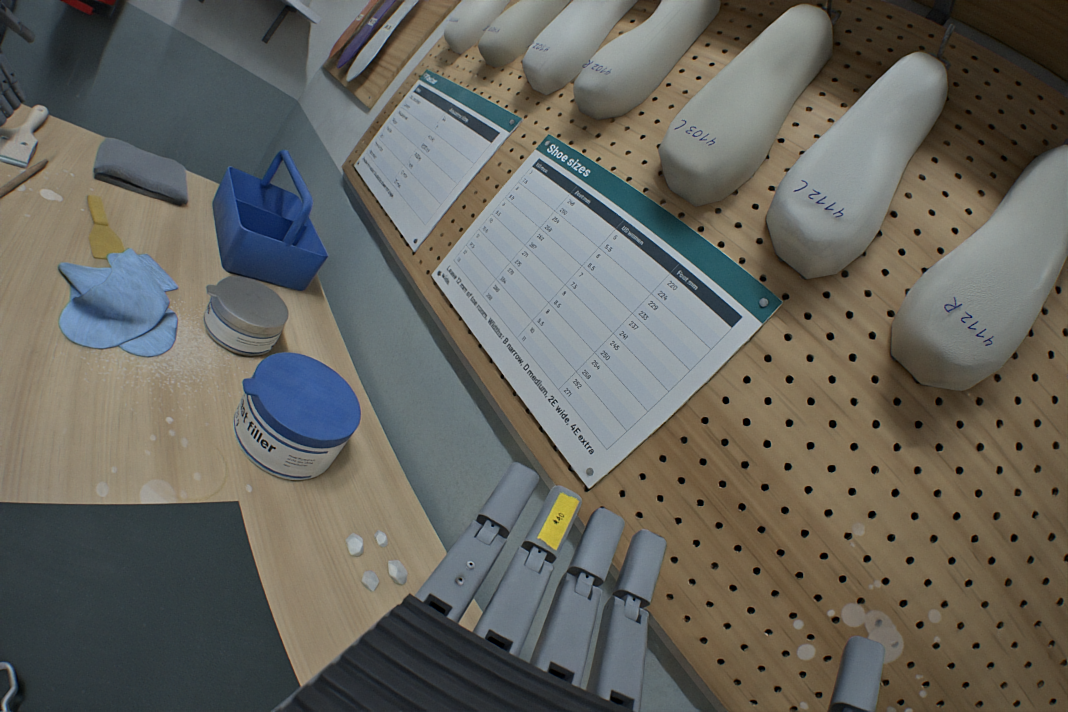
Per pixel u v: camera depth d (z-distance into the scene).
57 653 0.111
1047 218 0.149
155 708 0.134
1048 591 0.136
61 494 0.173
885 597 0.210
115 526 0.191
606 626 0.117
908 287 0.239
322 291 0.668
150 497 0.230
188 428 0.299
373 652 0.060
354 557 0.338
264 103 1.064
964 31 0.217
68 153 0.355
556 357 0.395
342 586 0.305
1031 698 0.117
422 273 0.530
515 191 0.463
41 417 0.188
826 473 0.255
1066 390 0.155
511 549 0.410
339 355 0.569
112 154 0.402
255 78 0.988
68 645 0.119
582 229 0.404
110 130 0.789
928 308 0.204
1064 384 0.157
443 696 0.057
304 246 0.647
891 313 0.258
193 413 0.314
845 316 0.265
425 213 0.547
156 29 0.696
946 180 0.223
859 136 0.233
